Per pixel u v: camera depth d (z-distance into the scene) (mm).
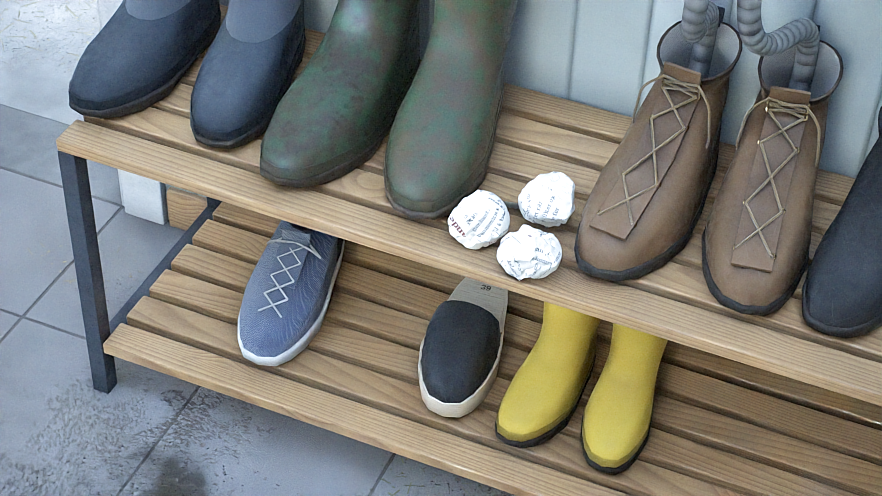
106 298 2507
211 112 2041
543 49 2151
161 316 2338
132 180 2597
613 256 1881
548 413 2158
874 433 2213
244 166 2061
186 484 2245
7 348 2424
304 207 1995
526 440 2155
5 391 2361
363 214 1988
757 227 1868
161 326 2324
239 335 2277
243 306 2293
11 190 2686
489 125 2025
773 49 1788
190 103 2081
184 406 2351
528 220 1958
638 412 2147
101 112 2087
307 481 2255
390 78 2060
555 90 2183
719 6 1980
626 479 2142
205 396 2365
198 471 2262
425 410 2220
